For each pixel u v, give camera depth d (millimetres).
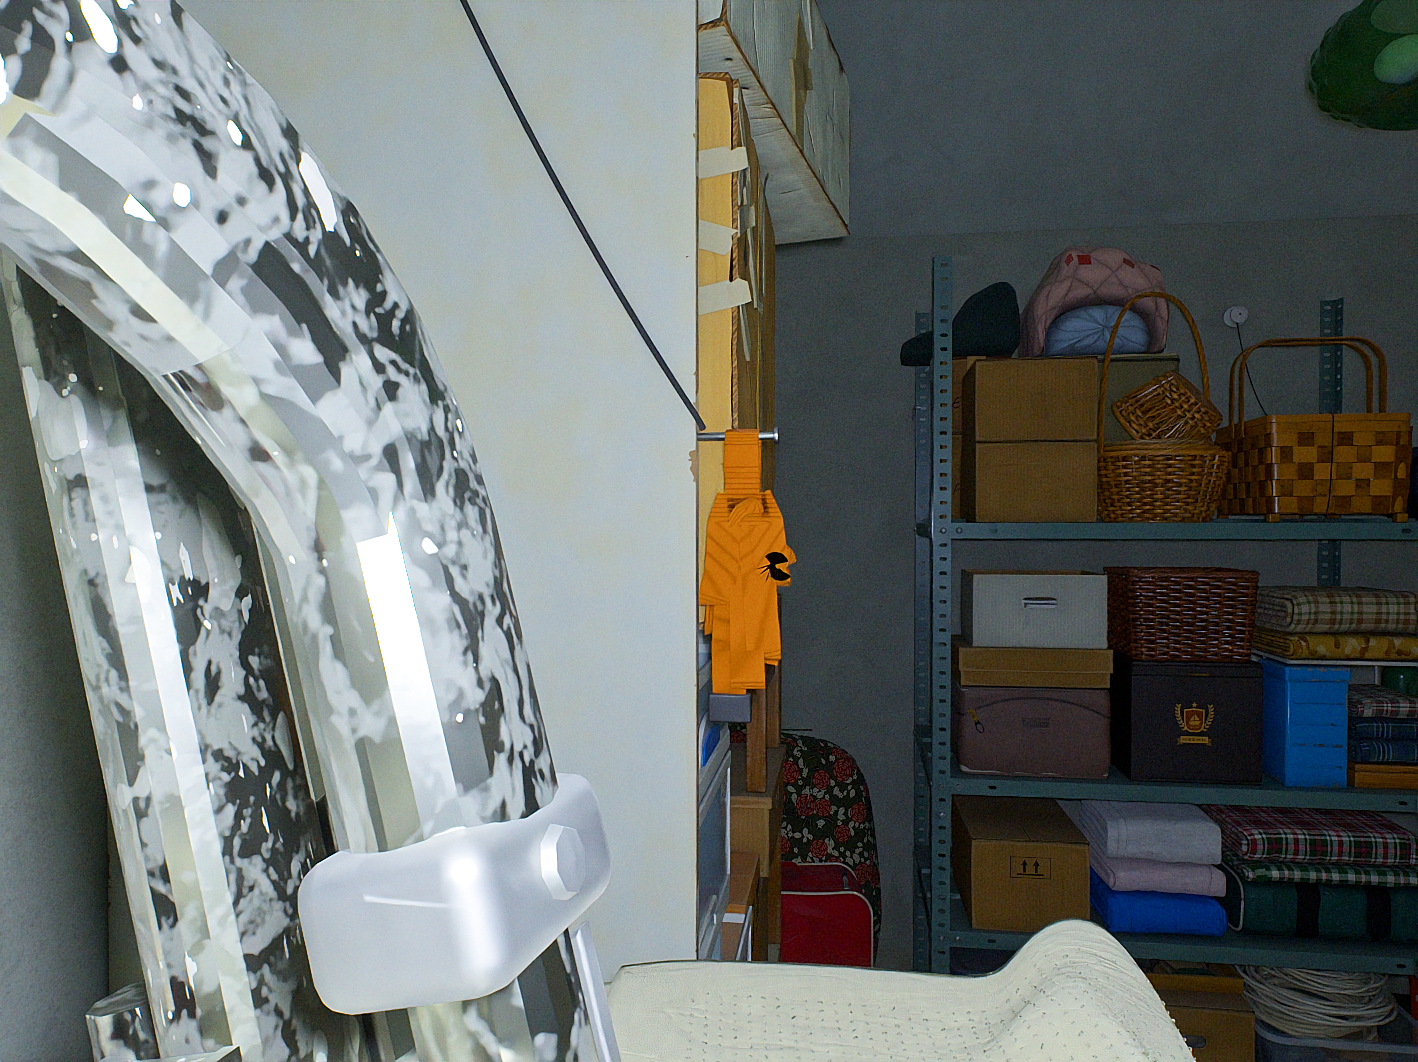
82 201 88
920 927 2961
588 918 821
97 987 879
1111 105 2588
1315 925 2137
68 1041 847
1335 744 2119
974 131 2676
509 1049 116
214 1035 160
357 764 114
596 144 809
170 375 104
